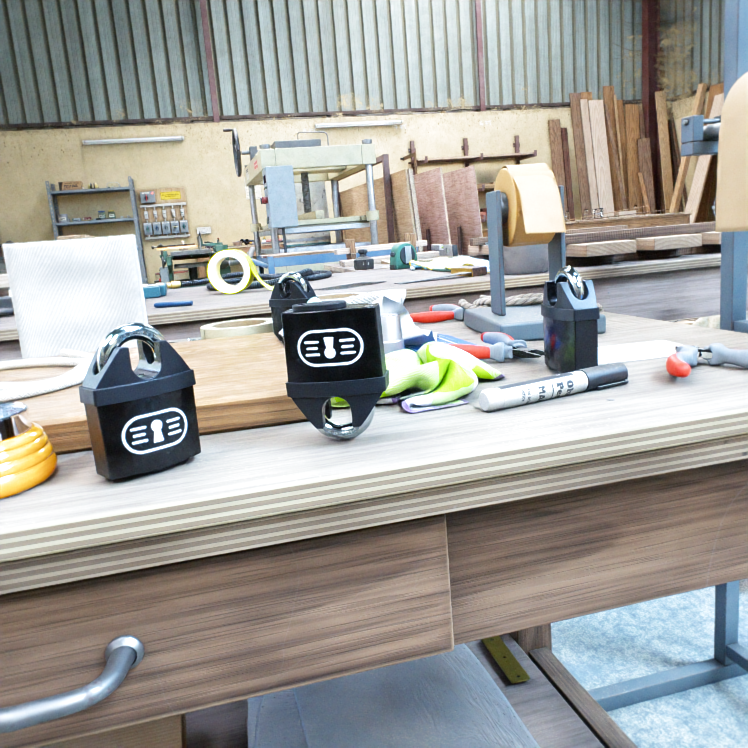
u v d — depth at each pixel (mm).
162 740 928
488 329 818
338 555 425
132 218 8986
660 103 10796
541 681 1071
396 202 4929
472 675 954
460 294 1279
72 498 391
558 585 490
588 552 492
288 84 9668
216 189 9570
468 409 512
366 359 434
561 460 430
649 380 554
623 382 543
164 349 415
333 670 437
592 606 501
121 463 406
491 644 1158
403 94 10088
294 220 4212
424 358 608
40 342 850
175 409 424
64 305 851
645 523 500
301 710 891
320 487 393
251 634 419
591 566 495
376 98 10000
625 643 1486
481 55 10173
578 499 482
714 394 498
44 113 8980
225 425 499
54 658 392
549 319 600
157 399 414
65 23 8867
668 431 446
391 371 584
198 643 412
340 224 4586
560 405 502
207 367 627
